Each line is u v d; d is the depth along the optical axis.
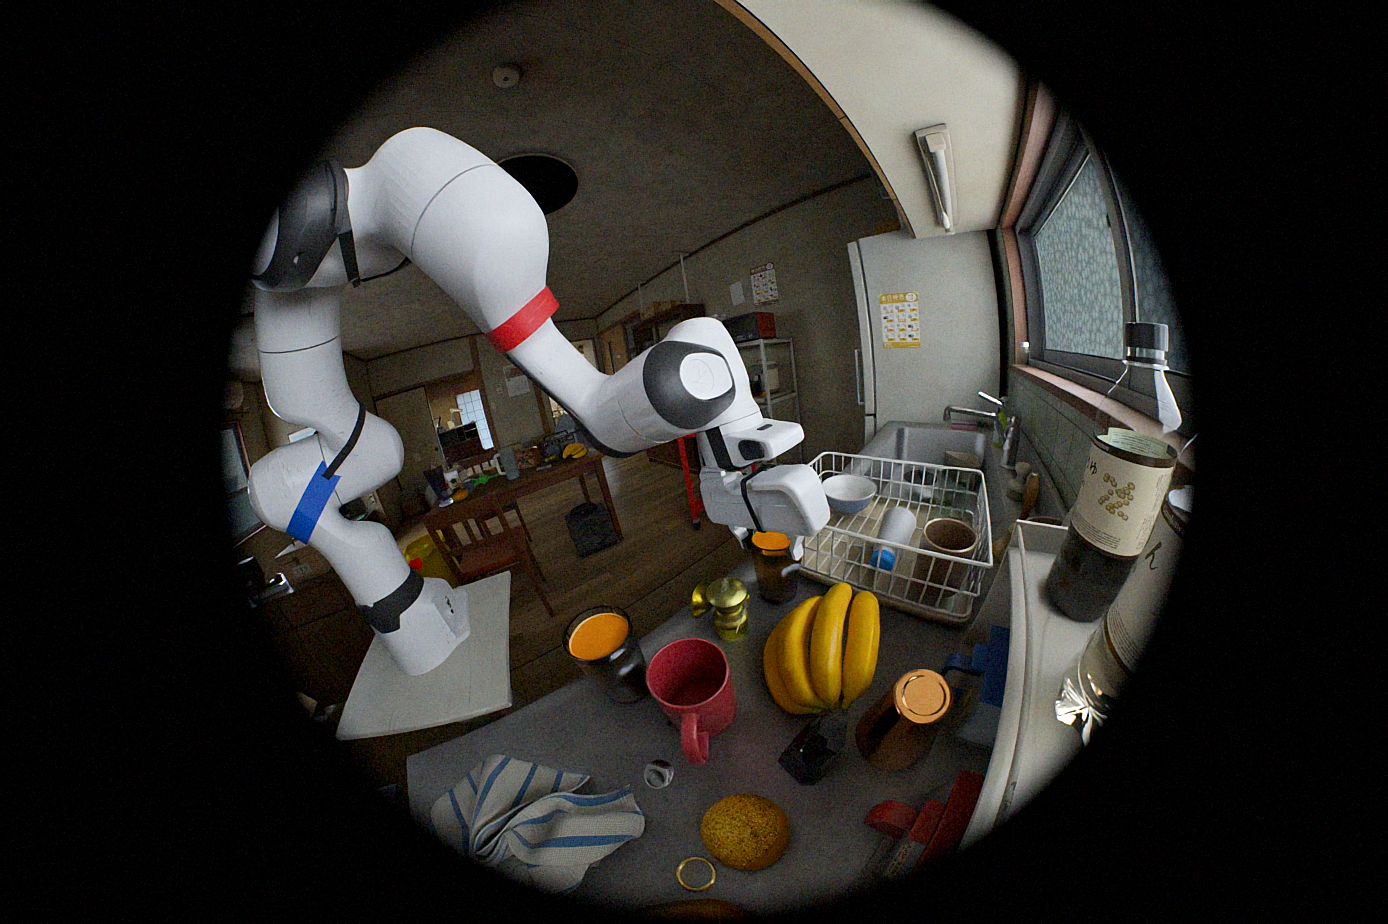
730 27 0.356
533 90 0.469
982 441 0.818
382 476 0.250
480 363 3.519
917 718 0.117
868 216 1.413
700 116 0.826
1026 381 0.540
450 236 0.119
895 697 0.140
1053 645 0.077
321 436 0.167
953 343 0.919
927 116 0.234
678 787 0.149
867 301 1.155
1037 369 0.498
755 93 0.690
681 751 0.189
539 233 0.172
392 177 0.076
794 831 0.094
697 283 2.746
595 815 0.102
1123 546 0.055
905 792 0.097
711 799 0.136
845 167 1.229
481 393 3.579
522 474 1.607
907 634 0.269
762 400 2.050
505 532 1.102
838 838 0.078
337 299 0.131
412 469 2.902
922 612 0.280
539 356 0.254
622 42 0.375
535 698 0.773
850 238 1.566
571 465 1.671
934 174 0.391
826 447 2.254
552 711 0.227
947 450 0.945
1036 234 0.408
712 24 0.343
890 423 1.150
